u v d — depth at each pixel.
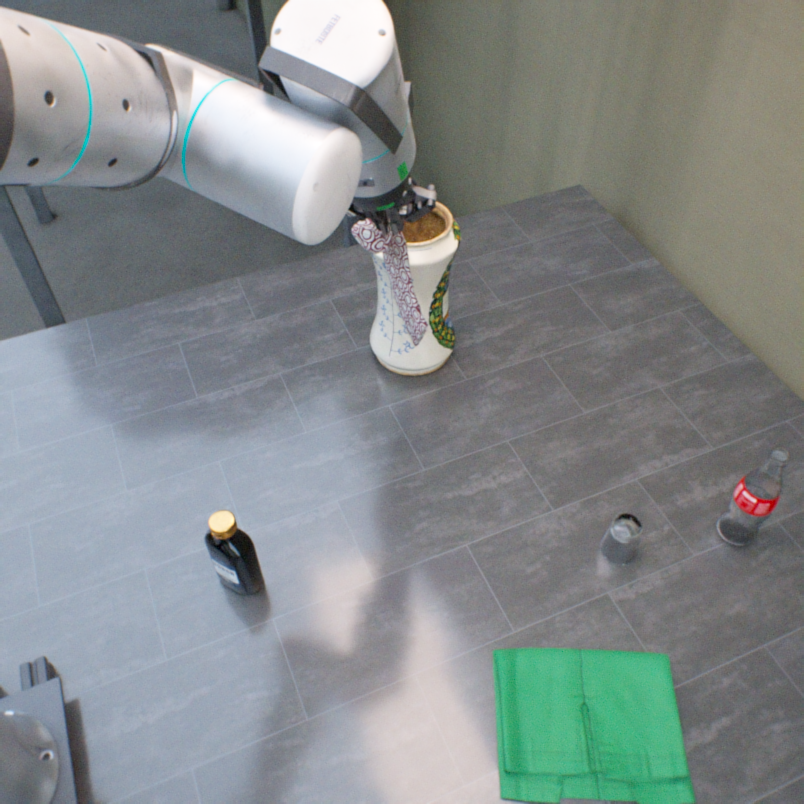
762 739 0.885
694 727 0.895
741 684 0.927
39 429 1.203
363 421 1.203
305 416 1.212
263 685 0.935
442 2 2.044
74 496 1.119
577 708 0.902
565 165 1.739
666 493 1.107
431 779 0.863
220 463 1.154
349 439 1.180
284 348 1.311
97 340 1.330
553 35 1.628
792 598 0.998
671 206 1.449
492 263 1.449
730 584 1.013
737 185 1.280
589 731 0.892
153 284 2.801
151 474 1.143
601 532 1.067
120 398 1.242
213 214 3.074
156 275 2.834
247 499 1.111
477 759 0.876
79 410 1.227
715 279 1.399
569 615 0.988
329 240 2.953
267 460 1.157
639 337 1.315
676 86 1.340
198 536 1.073
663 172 1.440
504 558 1.043
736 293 1.360
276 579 1.028
